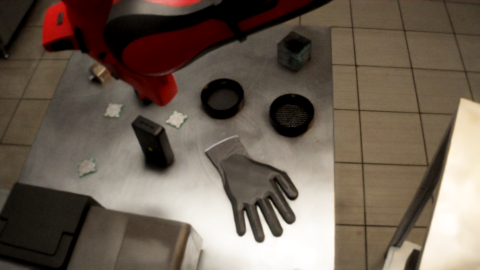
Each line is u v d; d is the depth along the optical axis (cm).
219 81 106.6
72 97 109.4
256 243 84.3
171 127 101.9
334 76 229.6
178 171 94.9
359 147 203.1
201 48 45.0
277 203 88.2
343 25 252.6
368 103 217.9
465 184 86.3
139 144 99.6
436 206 84.0
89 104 107.6
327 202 88.6
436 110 213.0
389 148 201.7
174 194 91.6
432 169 117.5
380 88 223.2
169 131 101.3
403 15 256.0
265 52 114.5
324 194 89.7
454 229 80.8
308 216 87.1
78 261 68.4
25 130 220.3
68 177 95.3
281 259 82.2
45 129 103.8
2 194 76.4
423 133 205.7
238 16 41.9
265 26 44.0
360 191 189.8
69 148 100.0
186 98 106.8
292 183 90.8
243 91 103.8
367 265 170.2
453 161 89.7
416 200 131.7
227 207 89.2
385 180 192.1
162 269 67.2
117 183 93.8
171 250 69.0
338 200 187.9
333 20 255.6
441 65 230.7
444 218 82.3
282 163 94.6
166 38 42.6
